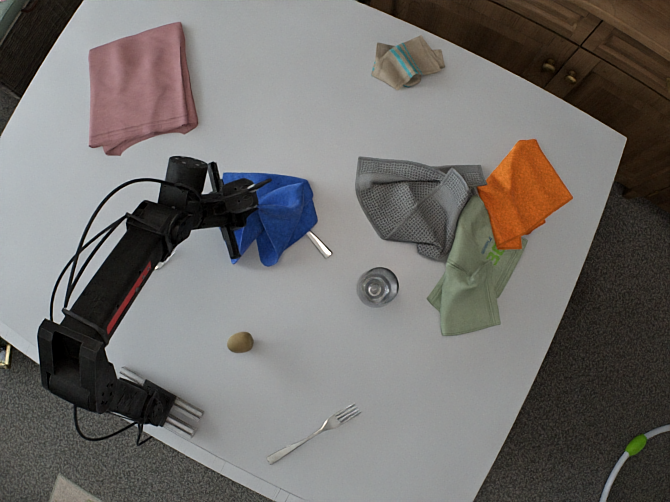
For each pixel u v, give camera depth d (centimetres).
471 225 99.2
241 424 98.0
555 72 127.1
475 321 99.9
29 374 172.4
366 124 104.6
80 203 102.6
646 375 173.6
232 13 107.4
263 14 107.3
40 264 101.1
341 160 103.7
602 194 103.4
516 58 130.6
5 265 101.0
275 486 97.0
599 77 119.6
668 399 172.5
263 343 99.7
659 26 93.3
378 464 97.3
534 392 173.0
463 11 122.5
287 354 99.5
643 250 178.7
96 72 104.9
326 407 98.5
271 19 107.2
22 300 100.2
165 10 107.5
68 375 58.4
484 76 106.0
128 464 169.3
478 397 98.8
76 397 58.2
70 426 170.5
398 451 97.6
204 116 104.6
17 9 146.5
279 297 100.7
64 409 171.2
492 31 124.3
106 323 59.5
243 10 107.5
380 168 102.9
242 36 106.7
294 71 105.8
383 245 101.9
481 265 100.4
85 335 56.7
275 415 98.2
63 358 59.7
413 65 103.4
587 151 104.4
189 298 100.6
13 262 101.1
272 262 100.3
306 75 105.7
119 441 170.2
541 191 102.5
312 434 96.5
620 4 93.6
